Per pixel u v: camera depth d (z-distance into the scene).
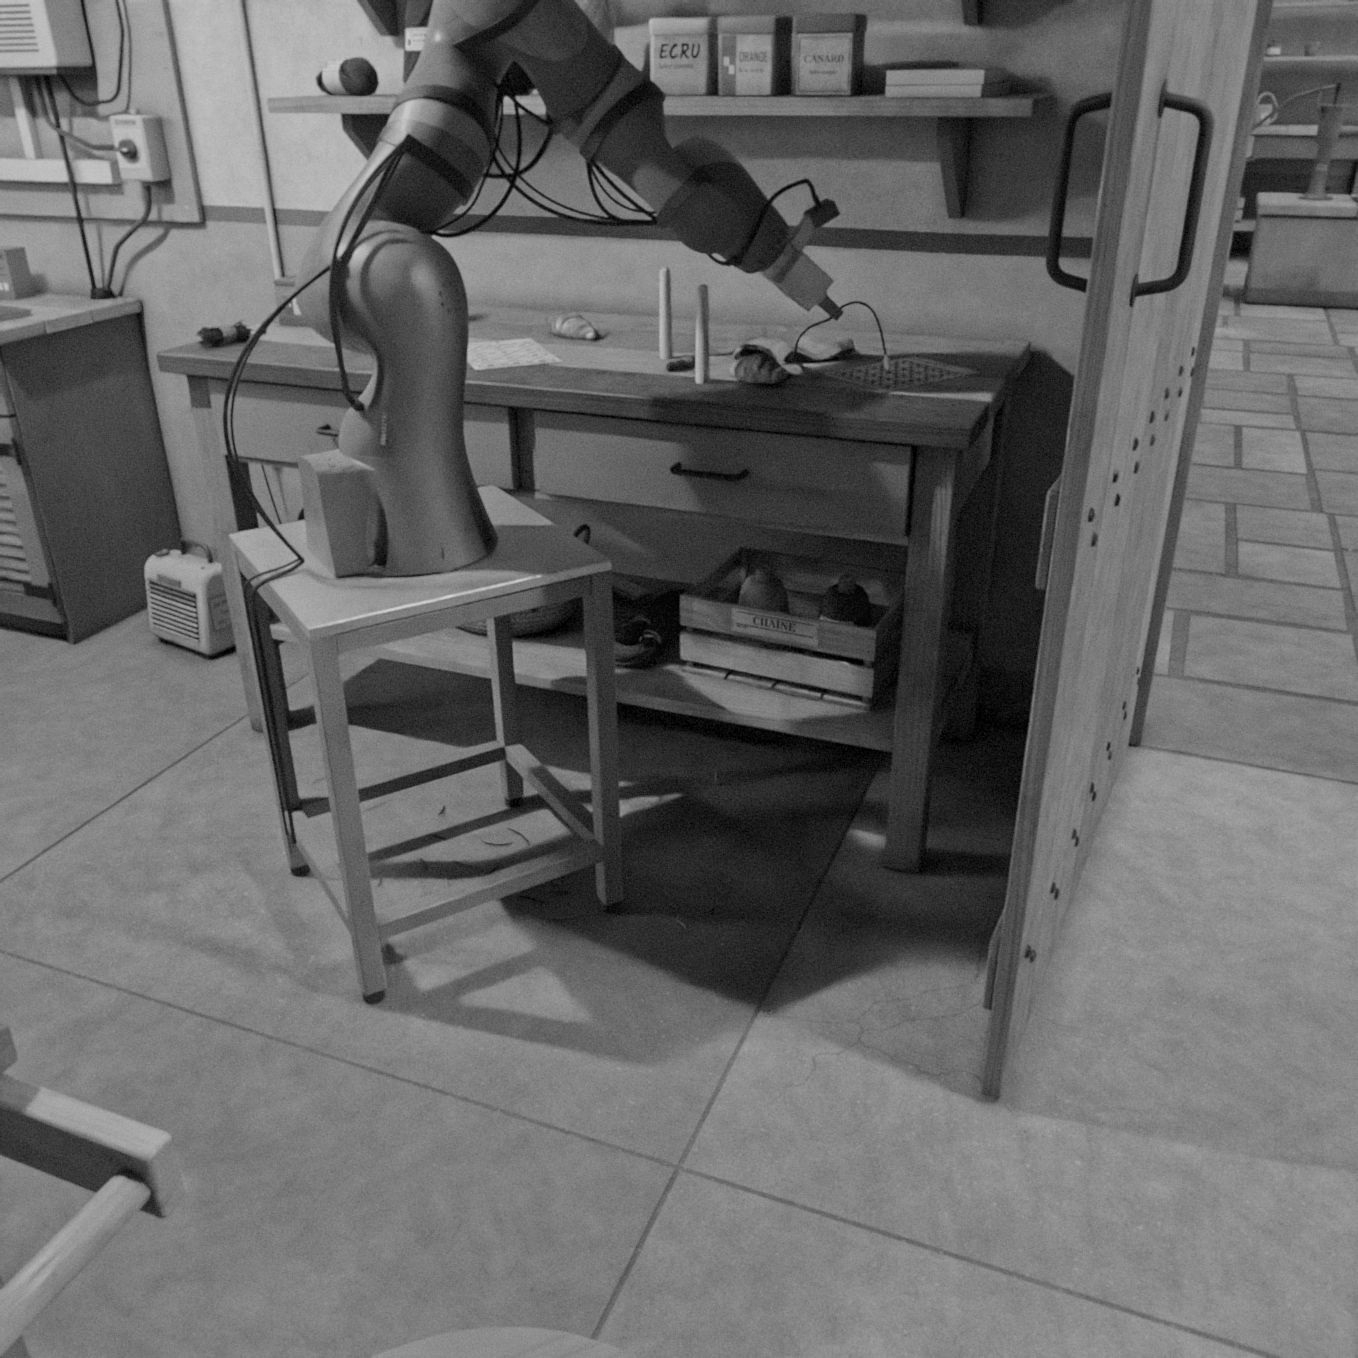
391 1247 1.441
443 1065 1.702
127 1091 1.664
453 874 2.101
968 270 2.213
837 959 1.893
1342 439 4.381
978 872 2.090
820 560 2.321
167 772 2.413
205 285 2.856
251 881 2.089
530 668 2.262
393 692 2.707
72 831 2.230
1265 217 6.529
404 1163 1.550
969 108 1.884
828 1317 1.356
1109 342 1.198
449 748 2.485
